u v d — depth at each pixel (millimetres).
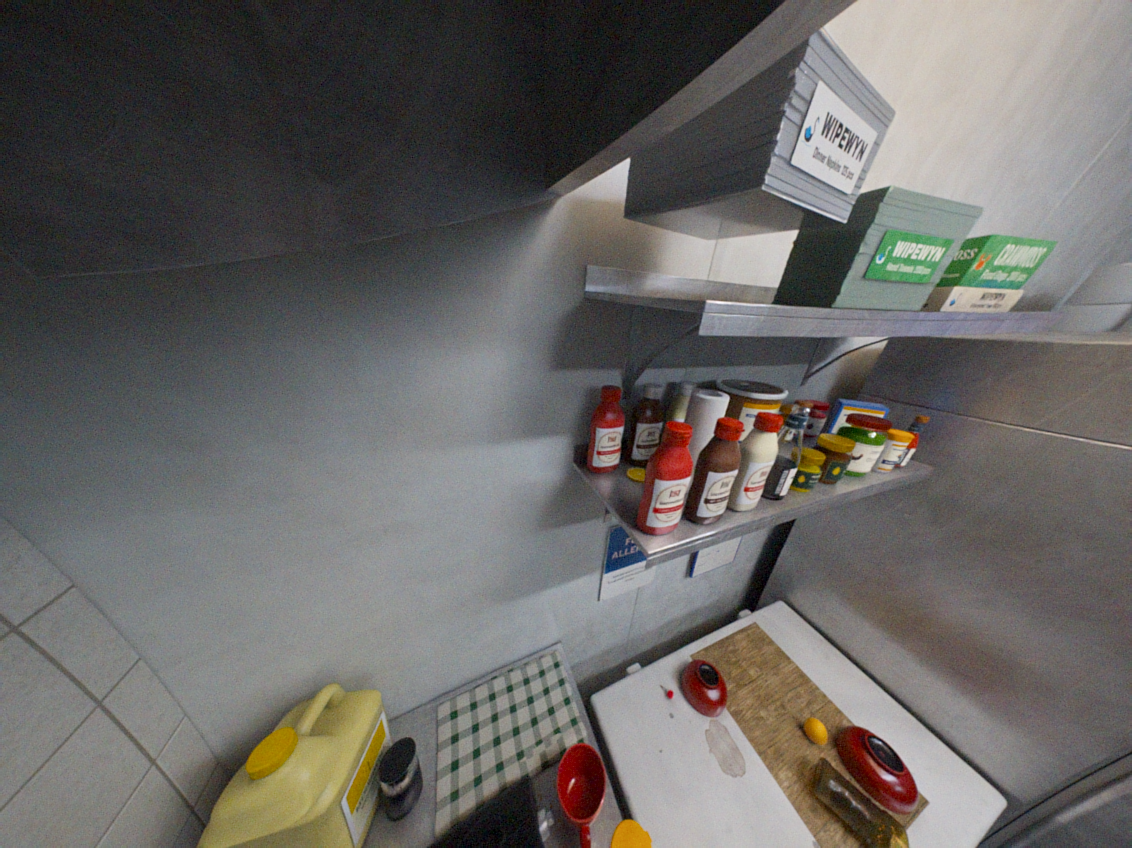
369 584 627
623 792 769
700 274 649
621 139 295
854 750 841
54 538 434
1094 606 730
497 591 786
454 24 374
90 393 391
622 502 582
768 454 536
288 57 342
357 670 704
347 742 580
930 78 690
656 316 646
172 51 323
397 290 449
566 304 556
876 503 973
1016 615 804
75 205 335
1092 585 726
